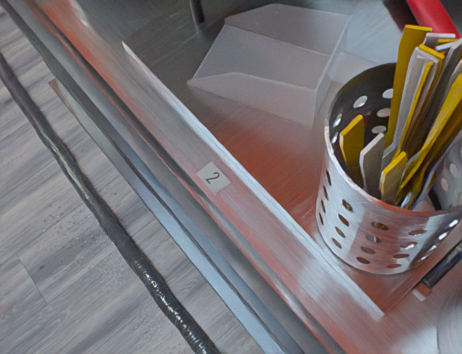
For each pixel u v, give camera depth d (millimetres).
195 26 502
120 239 1356
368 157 245
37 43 696
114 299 1330
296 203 405
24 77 1709
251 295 510
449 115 254
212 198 431
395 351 362
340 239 349
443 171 368
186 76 475
